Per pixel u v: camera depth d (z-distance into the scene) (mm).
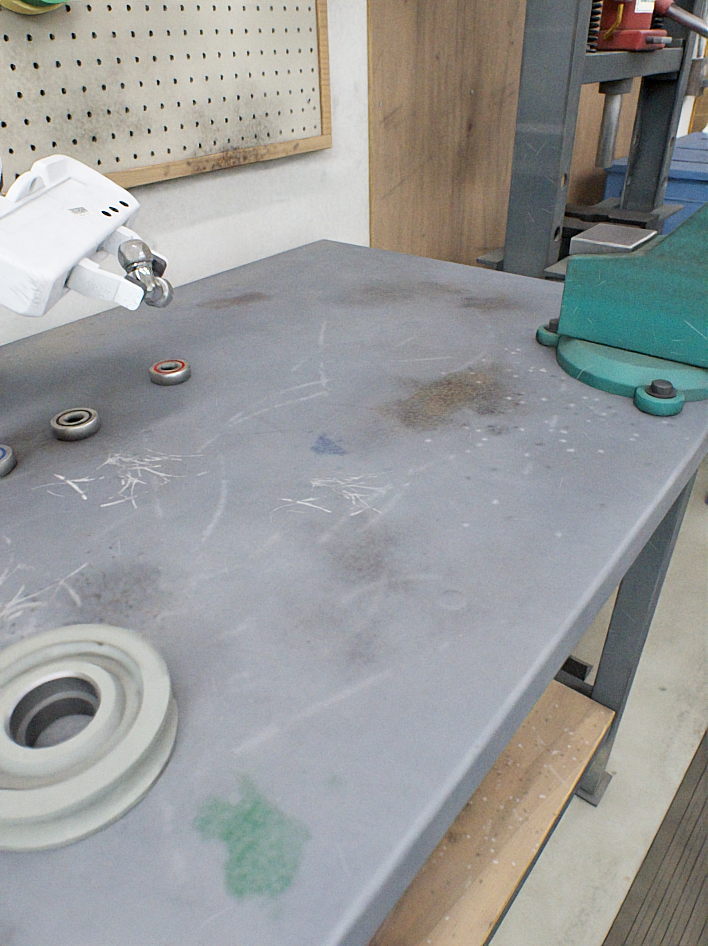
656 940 1025
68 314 839
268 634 385
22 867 277
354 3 1034
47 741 329
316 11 949
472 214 1493
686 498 879
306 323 799
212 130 884
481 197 1499
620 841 1160
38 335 793
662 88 1367
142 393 653
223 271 991
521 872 886
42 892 269
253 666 365
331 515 479
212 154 895
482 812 957
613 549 439
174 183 895
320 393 642
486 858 903
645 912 1058
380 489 504
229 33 855
